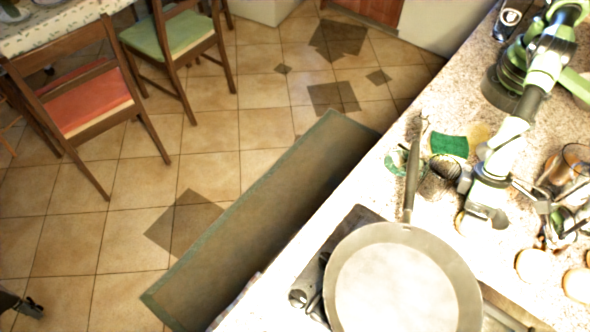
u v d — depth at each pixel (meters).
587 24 1.209
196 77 2.332
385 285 0.601
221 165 1.912
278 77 2.349
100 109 1.513
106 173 1.868
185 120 2.103
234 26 2.684
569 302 0.633
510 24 1.062
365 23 2.734
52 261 1.572
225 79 2.327
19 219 1.691
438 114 0.918
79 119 1.478
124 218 1.714
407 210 0.640
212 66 2.402
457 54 1.072
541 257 0.618
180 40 1.807
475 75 1.015
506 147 0.564
